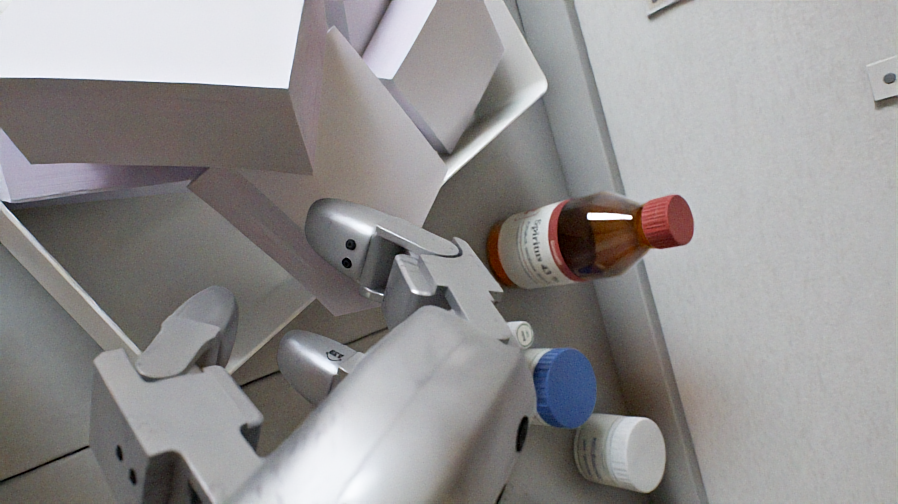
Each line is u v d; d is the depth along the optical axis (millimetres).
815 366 422
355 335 369
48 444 261
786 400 444
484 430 107
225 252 323
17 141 174
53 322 269
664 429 514
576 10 499
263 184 208
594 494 494
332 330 360
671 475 520
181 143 179
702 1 420
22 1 177
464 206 446
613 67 486
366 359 118
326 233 188
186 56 168
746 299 448
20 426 256
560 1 489
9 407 255
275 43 176
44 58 162
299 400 339
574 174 521
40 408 262
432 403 107
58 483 262
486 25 378
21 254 243
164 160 185
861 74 360
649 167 483
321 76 223
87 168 206
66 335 272
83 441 270
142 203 299
